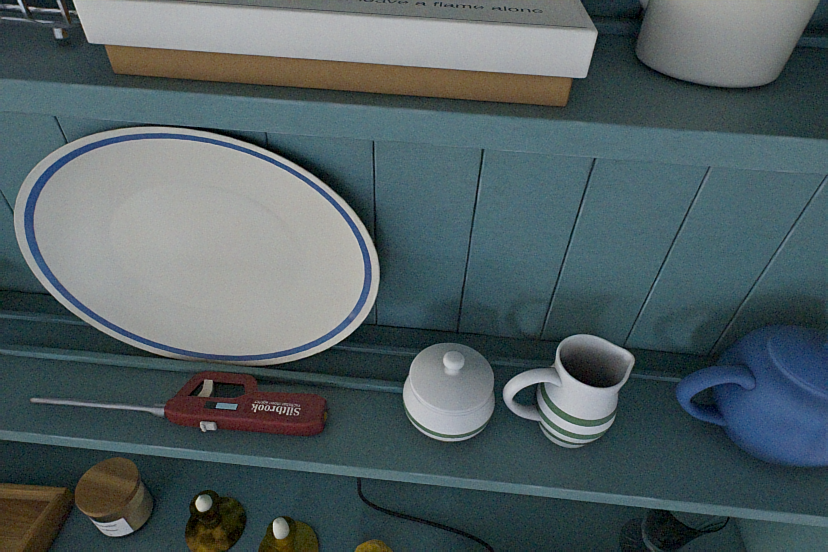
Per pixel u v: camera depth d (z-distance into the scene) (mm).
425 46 230
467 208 487
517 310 571
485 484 471
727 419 483
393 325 606
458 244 517
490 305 569
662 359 582
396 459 481
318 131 251
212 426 484
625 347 595
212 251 521
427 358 480
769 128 238
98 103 252
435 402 447
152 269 534
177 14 231
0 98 255
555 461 485
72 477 840
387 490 843
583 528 809
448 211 491
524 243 508
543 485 467
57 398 500
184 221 509
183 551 763
